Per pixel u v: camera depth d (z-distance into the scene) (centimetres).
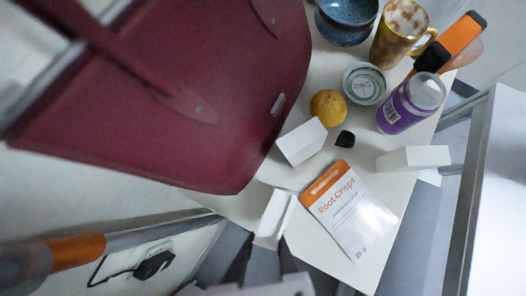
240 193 27.7
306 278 12.1
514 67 90.9
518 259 30.5
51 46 17.4
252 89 17.9
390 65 33.8
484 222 31.3
